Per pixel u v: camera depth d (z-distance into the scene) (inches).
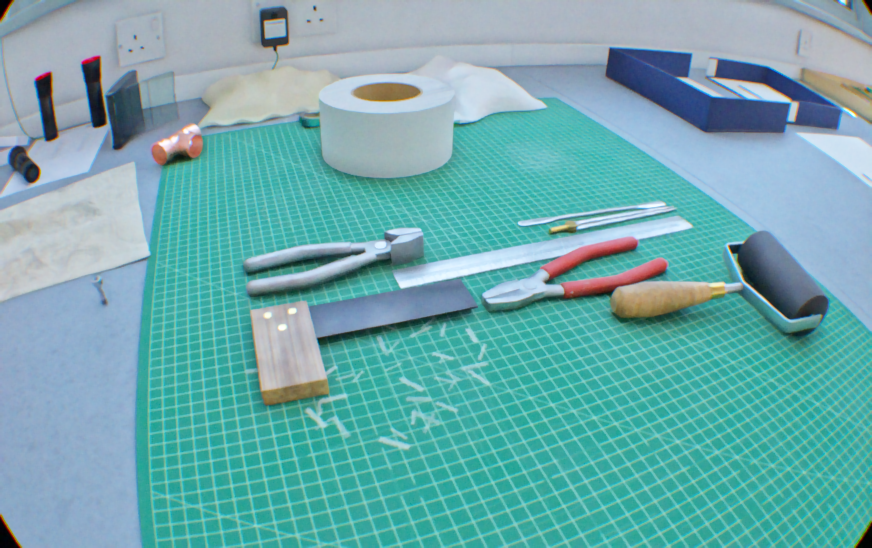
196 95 33.78
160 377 13.58
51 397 12.56
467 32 38.79
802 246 20.47
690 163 26.84
